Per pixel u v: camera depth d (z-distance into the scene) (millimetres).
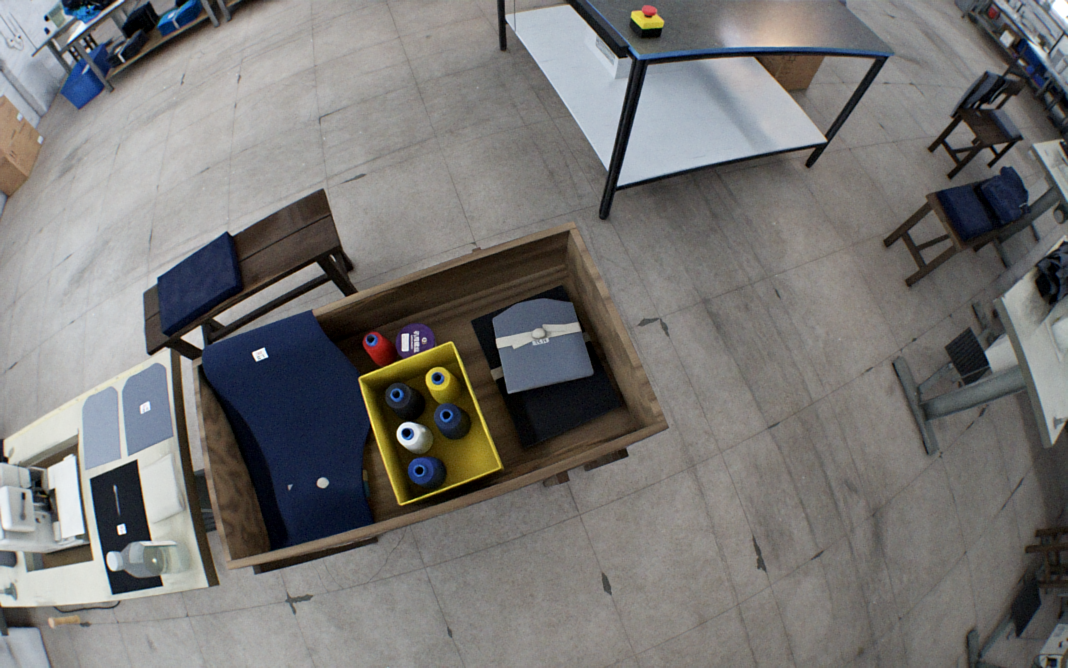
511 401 923
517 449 908
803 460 1479
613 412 932
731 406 1554
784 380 1583
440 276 895
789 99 1818
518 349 931
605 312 867
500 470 825
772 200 1866
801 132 1737
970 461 1430
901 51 2559
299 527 833
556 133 1973
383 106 2059
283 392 882
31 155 2192
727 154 1664
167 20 2269
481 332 973
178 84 2306
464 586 1357
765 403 1555
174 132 2111
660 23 996
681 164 1636
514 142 1953
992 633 1098
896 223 1857
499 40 2147
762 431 1520
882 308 1689
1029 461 1393
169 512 709
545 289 1025
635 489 1463
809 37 1108
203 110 2158
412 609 1325
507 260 936
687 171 1665
